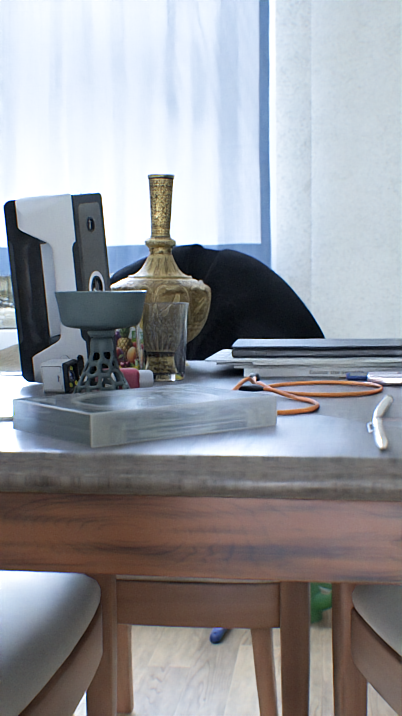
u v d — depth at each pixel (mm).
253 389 1123
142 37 2746
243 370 1449
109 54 2795
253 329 1919
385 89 2603
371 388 1187
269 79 2727
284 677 1441
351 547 758
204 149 2783
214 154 2786
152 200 1525
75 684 1172
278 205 2847
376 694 2141
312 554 763
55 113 2803
